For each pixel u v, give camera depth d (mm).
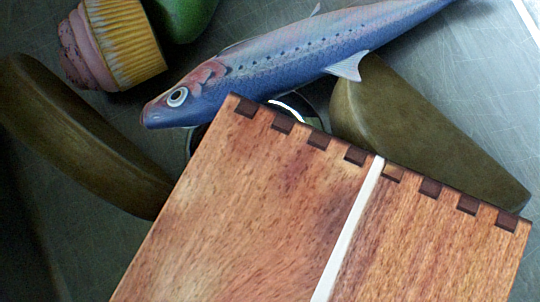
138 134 394
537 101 401
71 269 375
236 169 298
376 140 332
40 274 364
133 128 395
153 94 400
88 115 367
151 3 373
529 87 404
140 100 399
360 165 303
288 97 399
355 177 300
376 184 300
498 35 411
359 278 283
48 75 378
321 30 364
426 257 289
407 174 303
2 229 351
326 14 378
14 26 410
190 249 282
